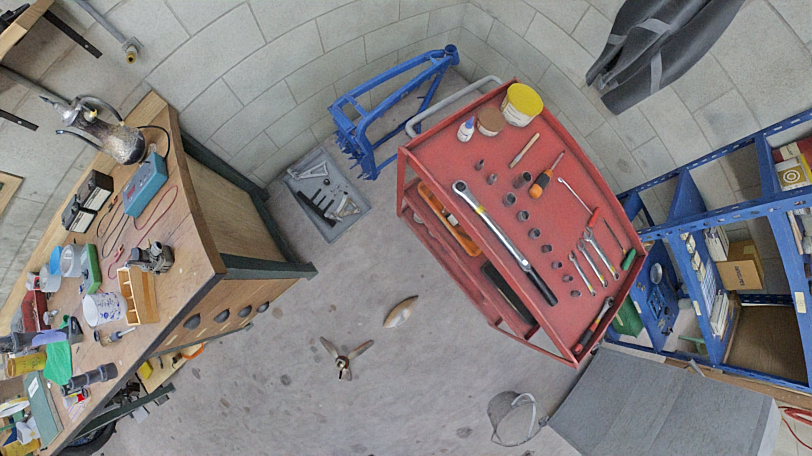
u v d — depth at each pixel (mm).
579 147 590
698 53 320
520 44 1008
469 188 577
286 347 1125
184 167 455
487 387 1140
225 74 586
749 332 360
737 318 440
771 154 226
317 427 1013
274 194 1311
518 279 537
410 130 570
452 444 1035
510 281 518
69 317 267
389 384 1122
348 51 922
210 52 473
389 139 1427
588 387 971
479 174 587
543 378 1158
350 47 907
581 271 545
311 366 1113
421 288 1254
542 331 1229
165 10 265
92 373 204
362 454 985
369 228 1306
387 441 1024
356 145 942
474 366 1169
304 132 1207
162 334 336
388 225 1315
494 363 1177
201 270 377
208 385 984
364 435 1026
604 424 676
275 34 604
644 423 500
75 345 251
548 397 1125
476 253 803
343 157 1385
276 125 1006
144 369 746
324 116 1217
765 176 209
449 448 1026
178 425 839
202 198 621
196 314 506
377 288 1240
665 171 711
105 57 218
